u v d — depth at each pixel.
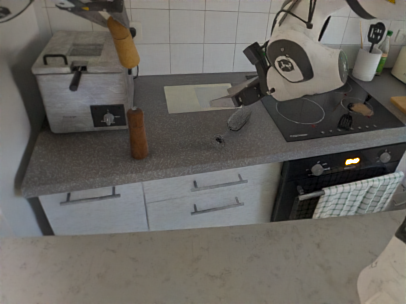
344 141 1.182
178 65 1.398
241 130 1.140
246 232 0.749
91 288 0.581
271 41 0.592
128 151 0.958
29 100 0.970
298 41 0.573
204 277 0.640
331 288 0.662
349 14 1.576
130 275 0.617
